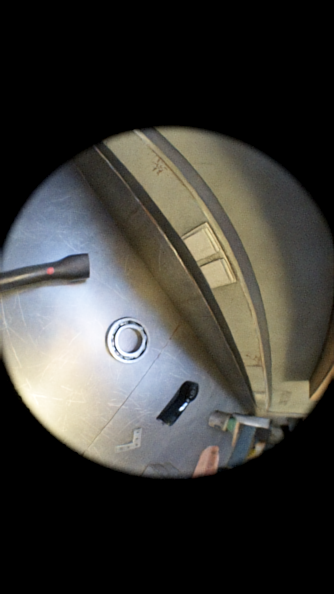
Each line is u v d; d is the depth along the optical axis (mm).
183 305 304
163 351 277
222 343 318
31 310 117
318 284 123
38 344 117
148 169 139
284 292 173
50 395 106
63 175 143
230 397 489
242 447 537
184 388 278
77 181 171
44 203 126
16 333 94
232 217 153
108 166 147
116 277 231
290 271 148
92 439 119
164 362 272
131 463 137
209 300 313
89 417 134
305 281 138
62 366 135
